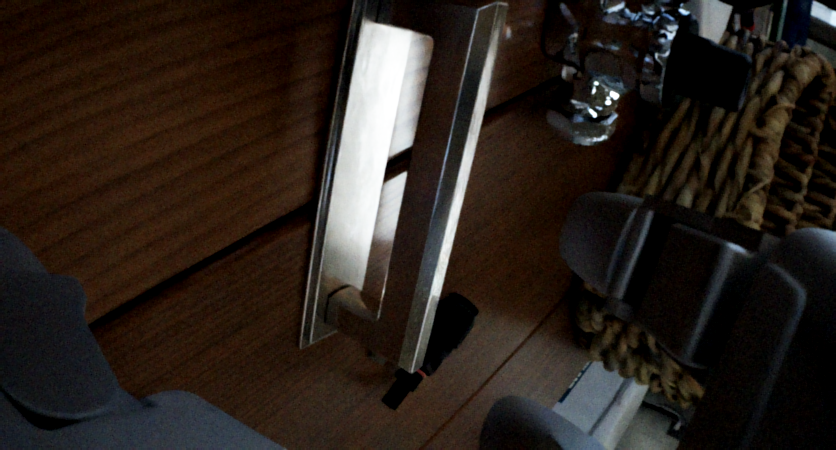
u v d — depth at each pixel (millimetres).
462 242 284
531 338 447
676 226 104
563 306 488
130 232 135
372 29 171
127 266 138
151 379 156
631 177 463
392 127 198
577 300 476
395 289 188
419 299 185
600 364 2514
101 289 133
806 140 498
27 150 104
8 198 104
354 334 202
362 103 181
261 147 161
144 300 149
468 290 312
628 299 126
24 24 92
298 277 195
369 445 289
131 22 114
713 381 62
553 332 495
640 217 125
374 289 236
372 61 177
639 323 106
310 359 218
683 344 88
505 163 290
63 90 107
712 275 87
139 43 118
